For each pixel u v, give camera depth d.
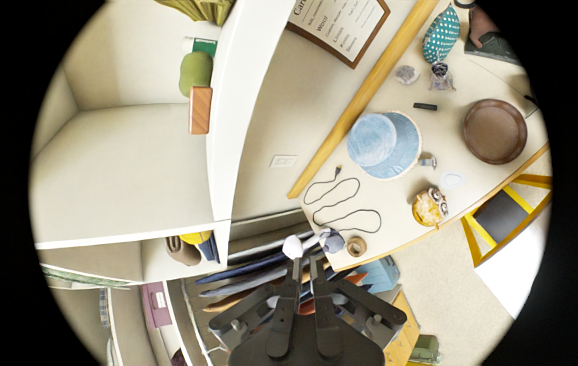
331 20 0.199
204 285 0.822
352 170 0.579
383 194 0.470
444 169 0.281
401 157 0.348
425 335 0.647
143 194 0.116
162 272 0.365
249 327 0.072
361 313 0.068
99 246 0.157
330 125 0.541
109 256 0.182
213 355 0.501
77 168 0.073
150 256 0.373
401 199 0.412
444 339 0.484
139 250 0.350
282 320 0.063
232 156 0.084
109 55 0.082
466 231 0.351
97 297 0.291
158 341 0.390
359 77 0.378
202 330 0.597
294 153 0.603
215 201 0.114
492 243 0.340
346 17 0.194
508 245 0.109
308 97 0.396
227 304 0.484
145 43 0.112
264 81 0.305
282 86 0.336
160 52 0.142
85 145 0.090
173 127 0.196
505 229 0.257
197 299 0.731
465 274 0.536
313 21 0.196
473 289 0.445
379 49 0.292
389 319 0.050
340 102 0.454
